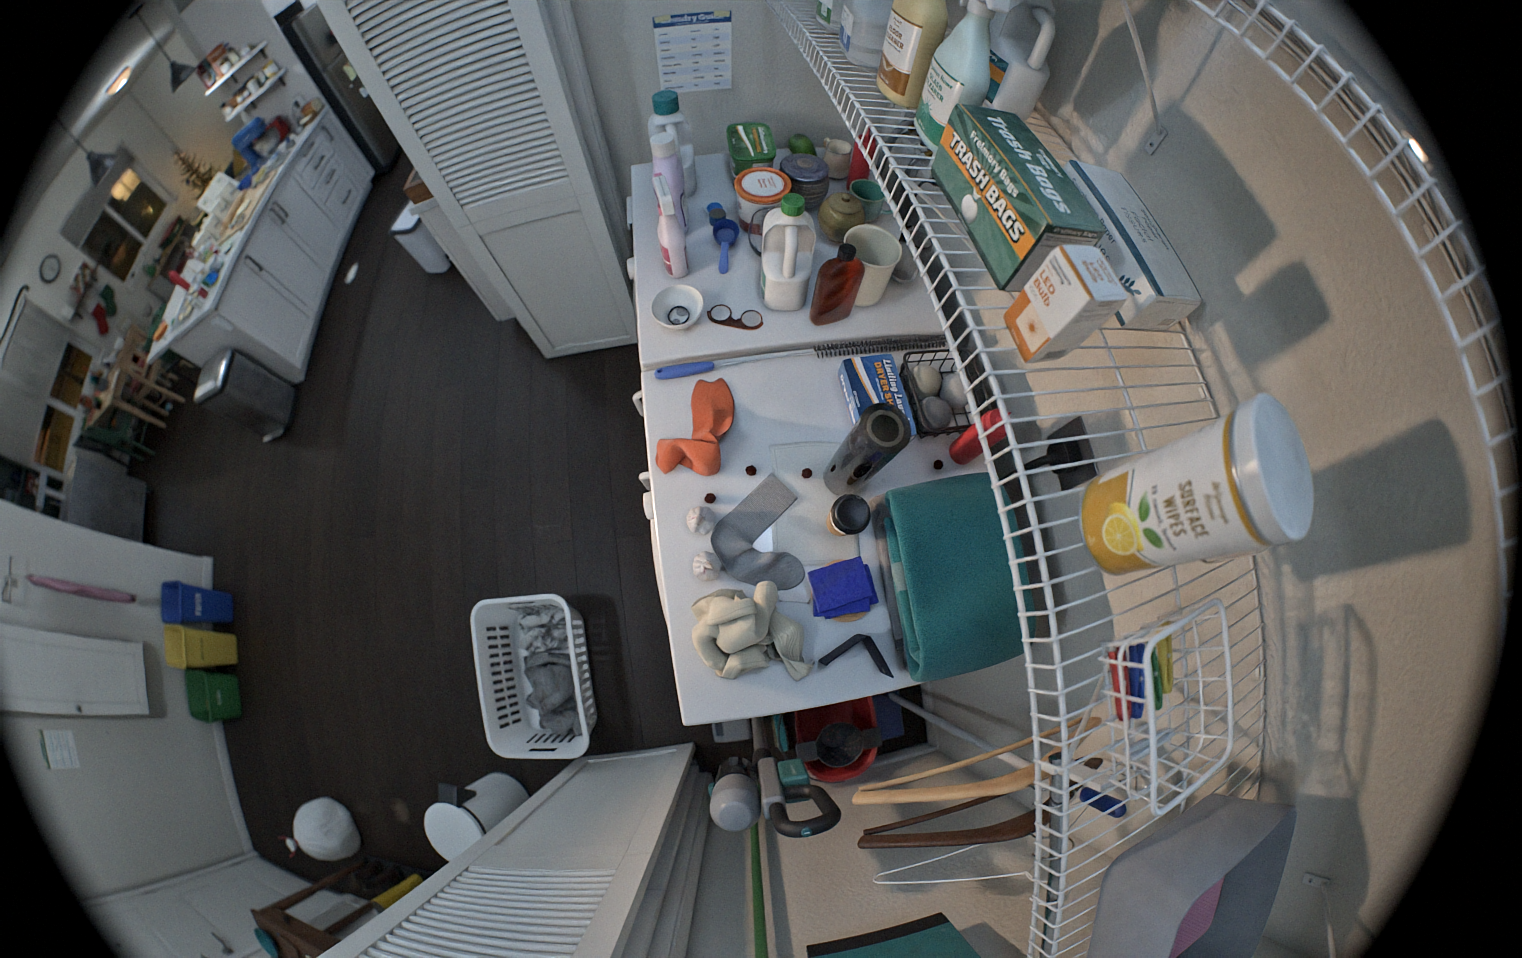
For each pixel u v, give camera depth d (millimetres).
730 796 714
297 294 1859
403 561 1794
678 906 705
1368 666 147
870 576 790
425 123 769
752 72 971
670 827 1046
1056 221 319
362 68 535
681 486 860
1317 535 249
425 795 1521
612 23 753
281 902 763
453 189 1016
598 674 1690
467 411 1971
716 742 1625
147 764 770
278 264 1652
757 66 952
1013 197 346
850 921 650
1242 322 326
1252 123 188
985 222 404
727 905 775
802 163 926
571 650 1457
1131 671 317
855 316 951
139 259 1740
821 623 798
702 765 1601
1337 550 217
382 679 1654
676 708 1659
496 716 1446
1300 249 204
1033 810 472
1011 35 404
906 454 873
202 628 1567
